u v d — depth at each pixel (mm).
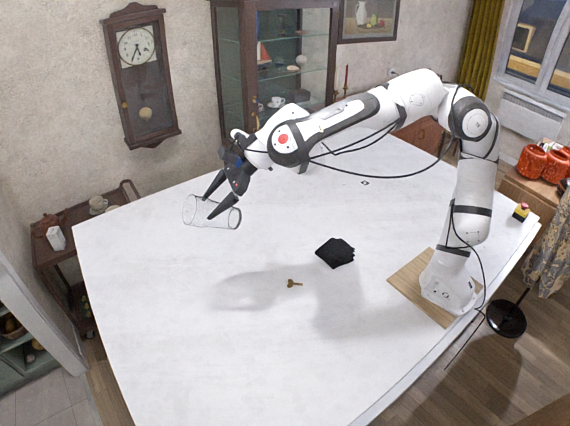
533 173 1956
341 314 1025
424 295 1050
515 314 1962
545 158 1883
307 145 672
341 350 924
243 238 1301
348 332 972
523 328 1865
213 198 1509
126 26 1355
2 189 1415
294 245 1273
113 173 1875
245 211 1435
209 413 767
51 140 1524
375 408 781
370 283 1124
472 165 768
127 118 1619
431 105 675
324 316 1020
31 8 1144
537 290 2137
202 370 866
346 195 1533
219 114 2109
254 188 1573
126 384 809
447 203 1493
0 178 1412
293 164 690
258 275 1153
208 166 2302
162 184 2140
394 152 1879
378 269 1175
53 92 1407
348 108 661
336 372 868
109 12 1375
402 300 1063
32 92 1332
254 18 1500
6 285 1119
